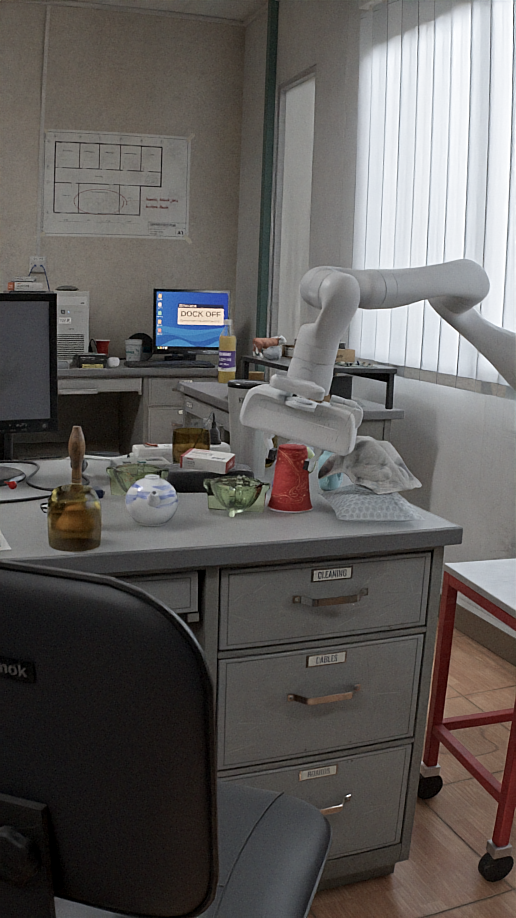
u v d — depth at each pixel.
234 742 1.375
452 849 1.695
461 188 2.699
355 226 3.384
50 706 0.642
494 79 2.472
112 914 0.883
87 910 0.887
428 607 1.462
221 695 1.349
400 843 1.558
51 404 1.652
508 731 2.214
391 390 2.913
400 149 3.023
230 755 1.378
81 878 0.699
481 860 1.580
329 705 1.427
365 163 3.291
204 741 0.632
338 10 3.580
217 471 1.606
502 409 2.682
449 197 2.750
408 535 1.386
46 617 0.621
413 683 1.482
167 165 4.674
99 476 1.710
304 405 1.429
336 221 3.719
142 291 4.772
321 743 1.438
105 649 0.613
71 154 4.475
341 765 1.463
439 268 1.495
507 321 2.509
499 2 2.407
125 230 4.663
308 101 4.031
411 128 2.960
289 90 4.238
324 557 1.368
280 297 4.462
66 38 4.331
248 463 1.731
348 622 1.407
